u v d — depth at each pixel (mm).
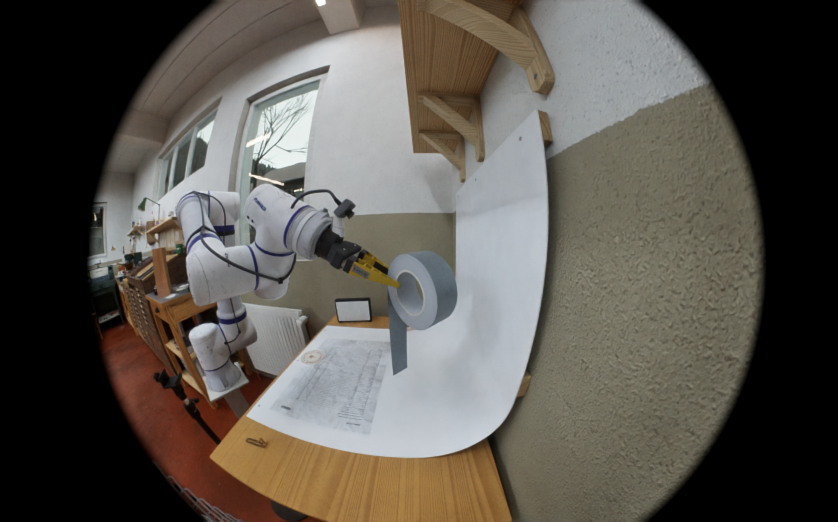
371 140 853
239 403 472
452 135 599
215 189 824
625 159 80
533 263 214
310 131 861
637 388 63
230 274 219
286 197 288
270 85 702
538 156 178
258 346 961
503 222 302
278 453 189
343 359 576
